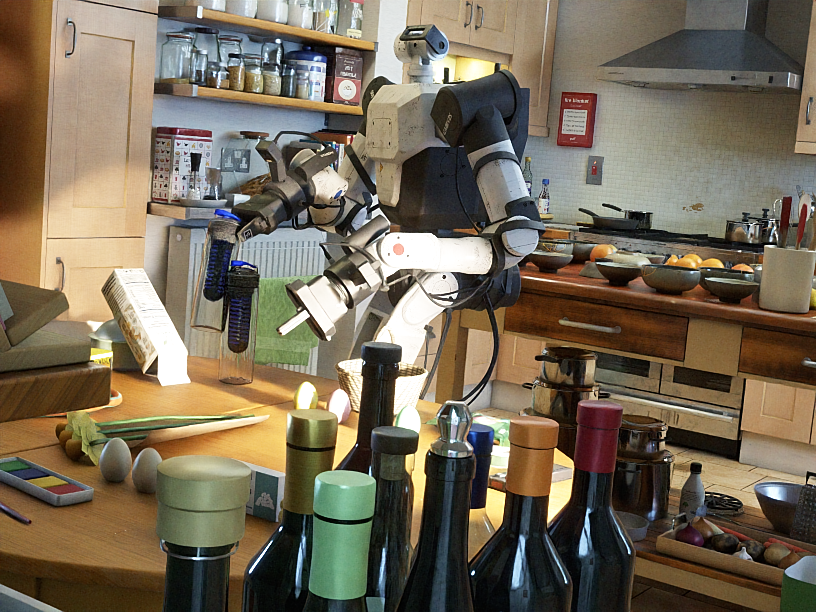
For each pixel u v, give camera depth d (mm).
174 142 4006
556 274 3544
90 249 3806
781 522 3538
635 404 5471
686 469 5050
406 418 2021
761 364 3057
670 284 3216
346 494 637
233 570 1365
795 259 3001
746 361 3079
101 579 1342
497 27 5776
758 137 5682
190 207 3949
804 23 5533
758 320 3030
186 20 4029
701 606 3469
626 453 3574
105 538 1435
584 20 6171
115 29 3764
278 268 4494
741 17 5430
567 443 3811
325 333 2188
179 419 1967
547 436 802
